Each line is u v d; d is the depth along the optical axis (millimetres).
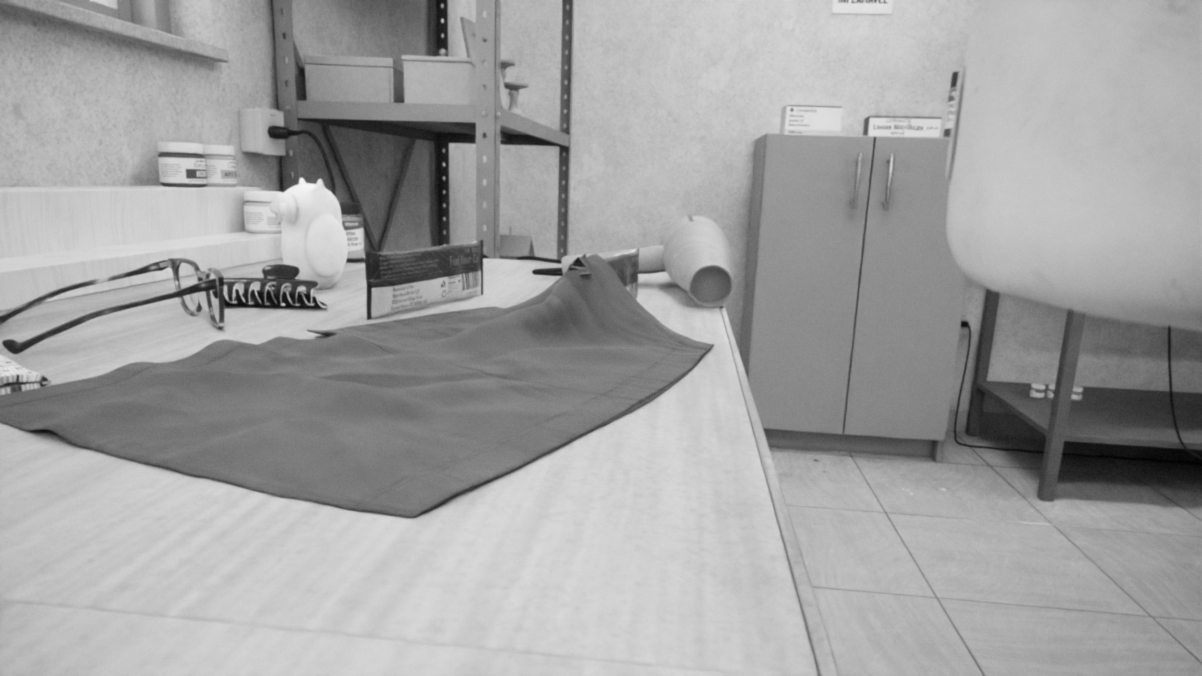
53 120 896
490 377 483
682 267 833
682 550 272
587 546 273
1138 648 1529
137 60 1026
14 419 380
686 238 879
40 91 876
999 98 159
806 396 2522
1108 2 132
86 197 840
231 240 997
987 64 164
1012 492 2305
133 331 598
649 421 417
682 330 677
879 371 2478
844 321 2457
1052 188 144
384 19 1835
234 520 284
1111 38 132
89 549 259
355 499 300
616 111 2778
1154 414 2434
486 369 505
